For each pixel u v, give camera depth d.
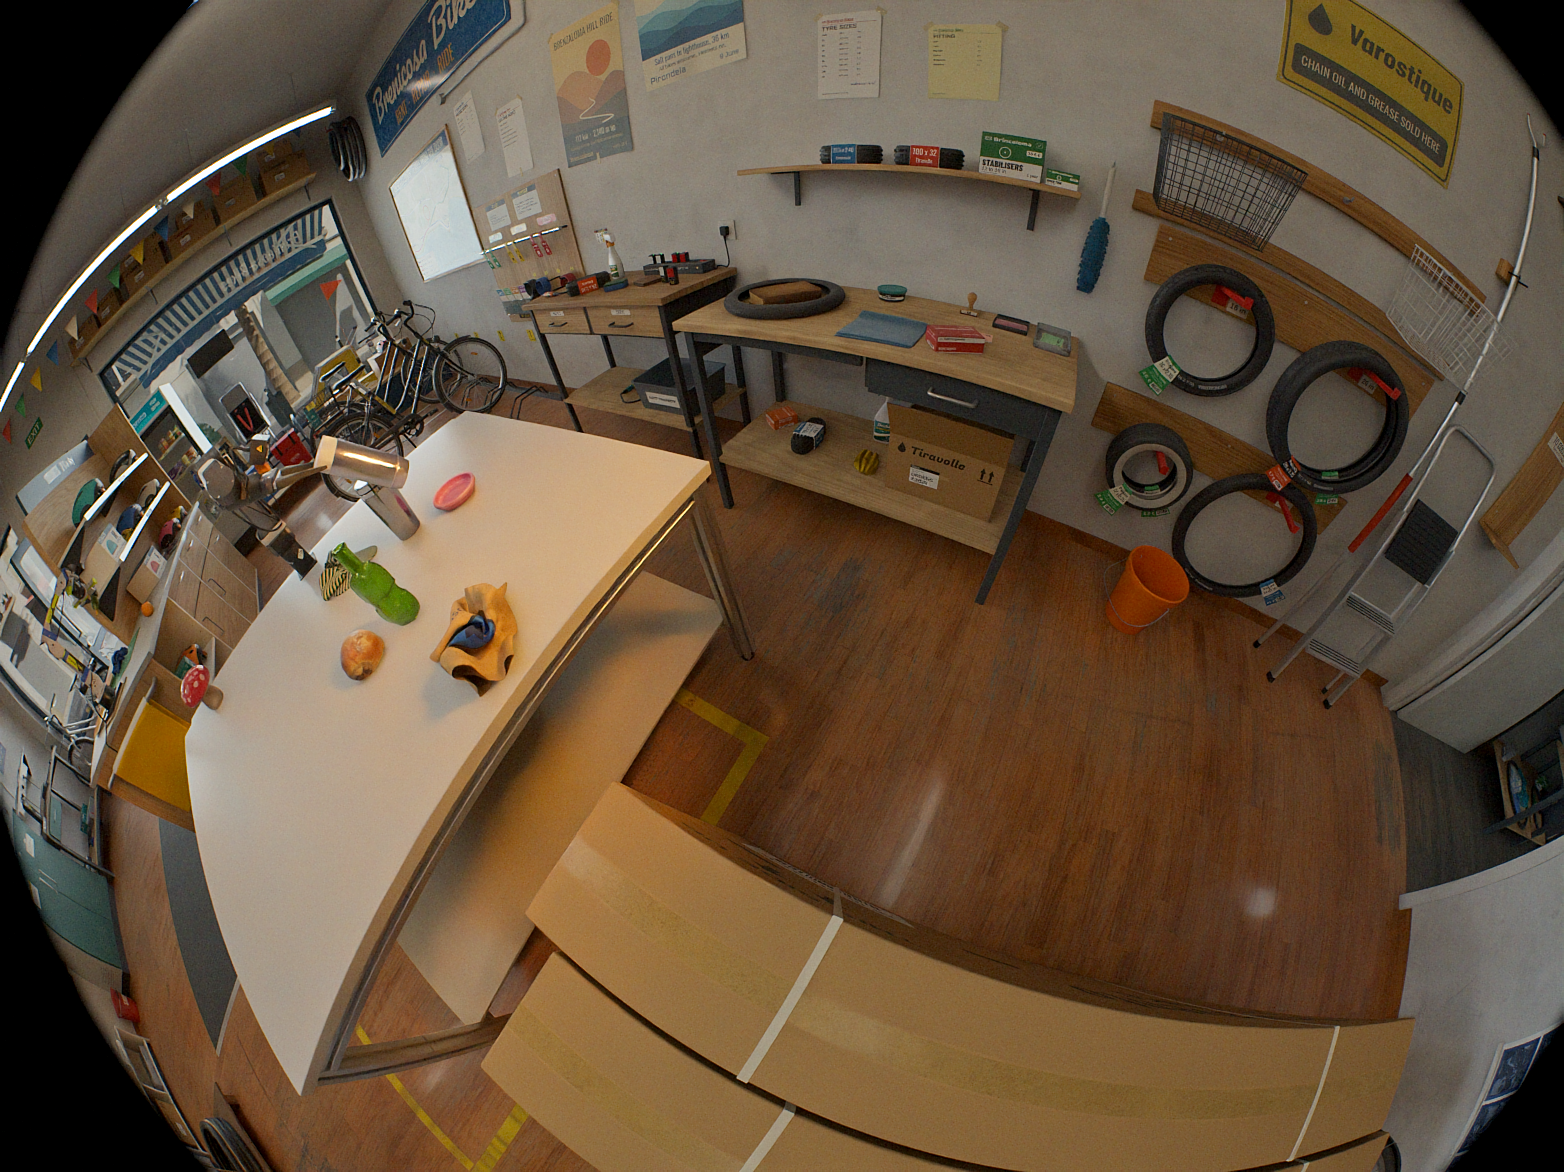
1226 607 1.469
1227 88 0.366
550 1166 0.356
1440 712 0.780
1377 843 0.705
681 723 1.272
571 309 1.481
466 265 2.074
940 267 1.189
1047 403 0.870
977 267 1.134
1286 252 0.573
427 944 0.592
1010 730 1.236
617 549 0.683
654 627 1.215
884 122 0.876
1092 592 1.551
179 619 0.627
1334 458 0.833
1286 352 0.760
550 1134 0.434
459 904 0.682
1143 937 0.792
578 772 0.941
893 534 1.750
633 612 1.248
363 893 0.301
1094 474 1.459
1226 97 0.386
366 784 0.400
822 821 1.093
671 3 0.639
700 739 1.241
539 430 0.960
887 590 1.578
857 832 1.072
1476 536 0.495
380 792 0.398
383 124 1.124
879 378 1.075
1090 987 0.473
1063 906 0.893
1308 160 0.364
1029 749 1.193
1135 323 1.003
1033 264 1.041
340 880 0.300
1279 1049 0.161
